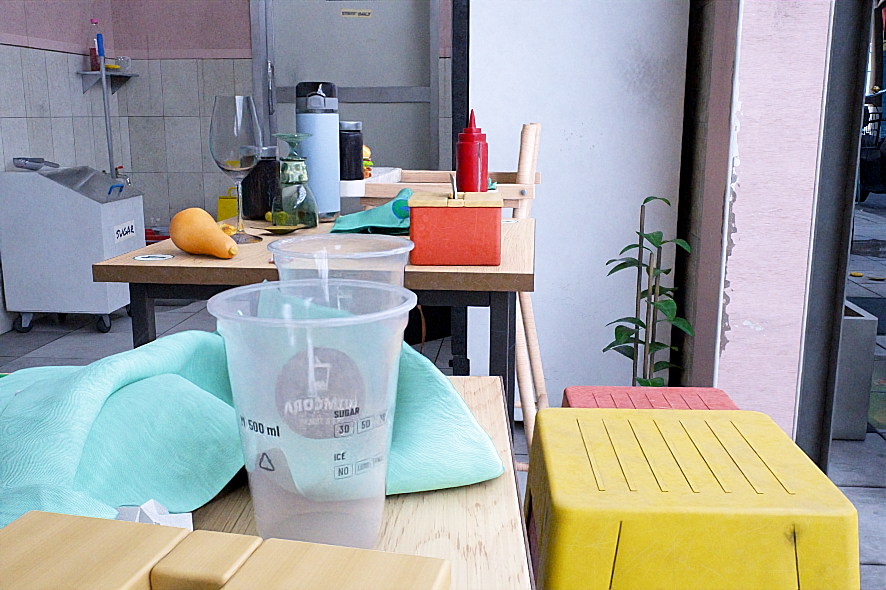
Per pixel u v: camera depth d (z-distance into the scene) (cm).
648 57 229.3
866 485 220.7
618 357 246.6
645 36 228.3
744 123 195.2
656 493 82.9
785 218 198.7
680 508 79.5
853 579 79.5
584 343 246.6
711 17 218.5
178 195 477.8
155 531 24.2
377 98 468.8
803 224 198.6
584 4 228.0
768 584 79.7
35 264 361.0
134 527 24.4
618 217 238.5
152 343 57.4
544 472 89.5
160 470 43.8
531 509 104.4
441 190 179.2
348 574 22.0
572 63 231.3
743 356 206.0
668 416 103.9
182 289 122.1
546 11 229.2
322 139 159.4
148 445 44.5
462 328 249.0
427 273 114.2
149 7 458.3
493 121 236.2
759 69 192.6
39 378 62.8
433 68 451.2
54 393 45.1
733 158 196.8
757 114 194.6
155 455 44.3
